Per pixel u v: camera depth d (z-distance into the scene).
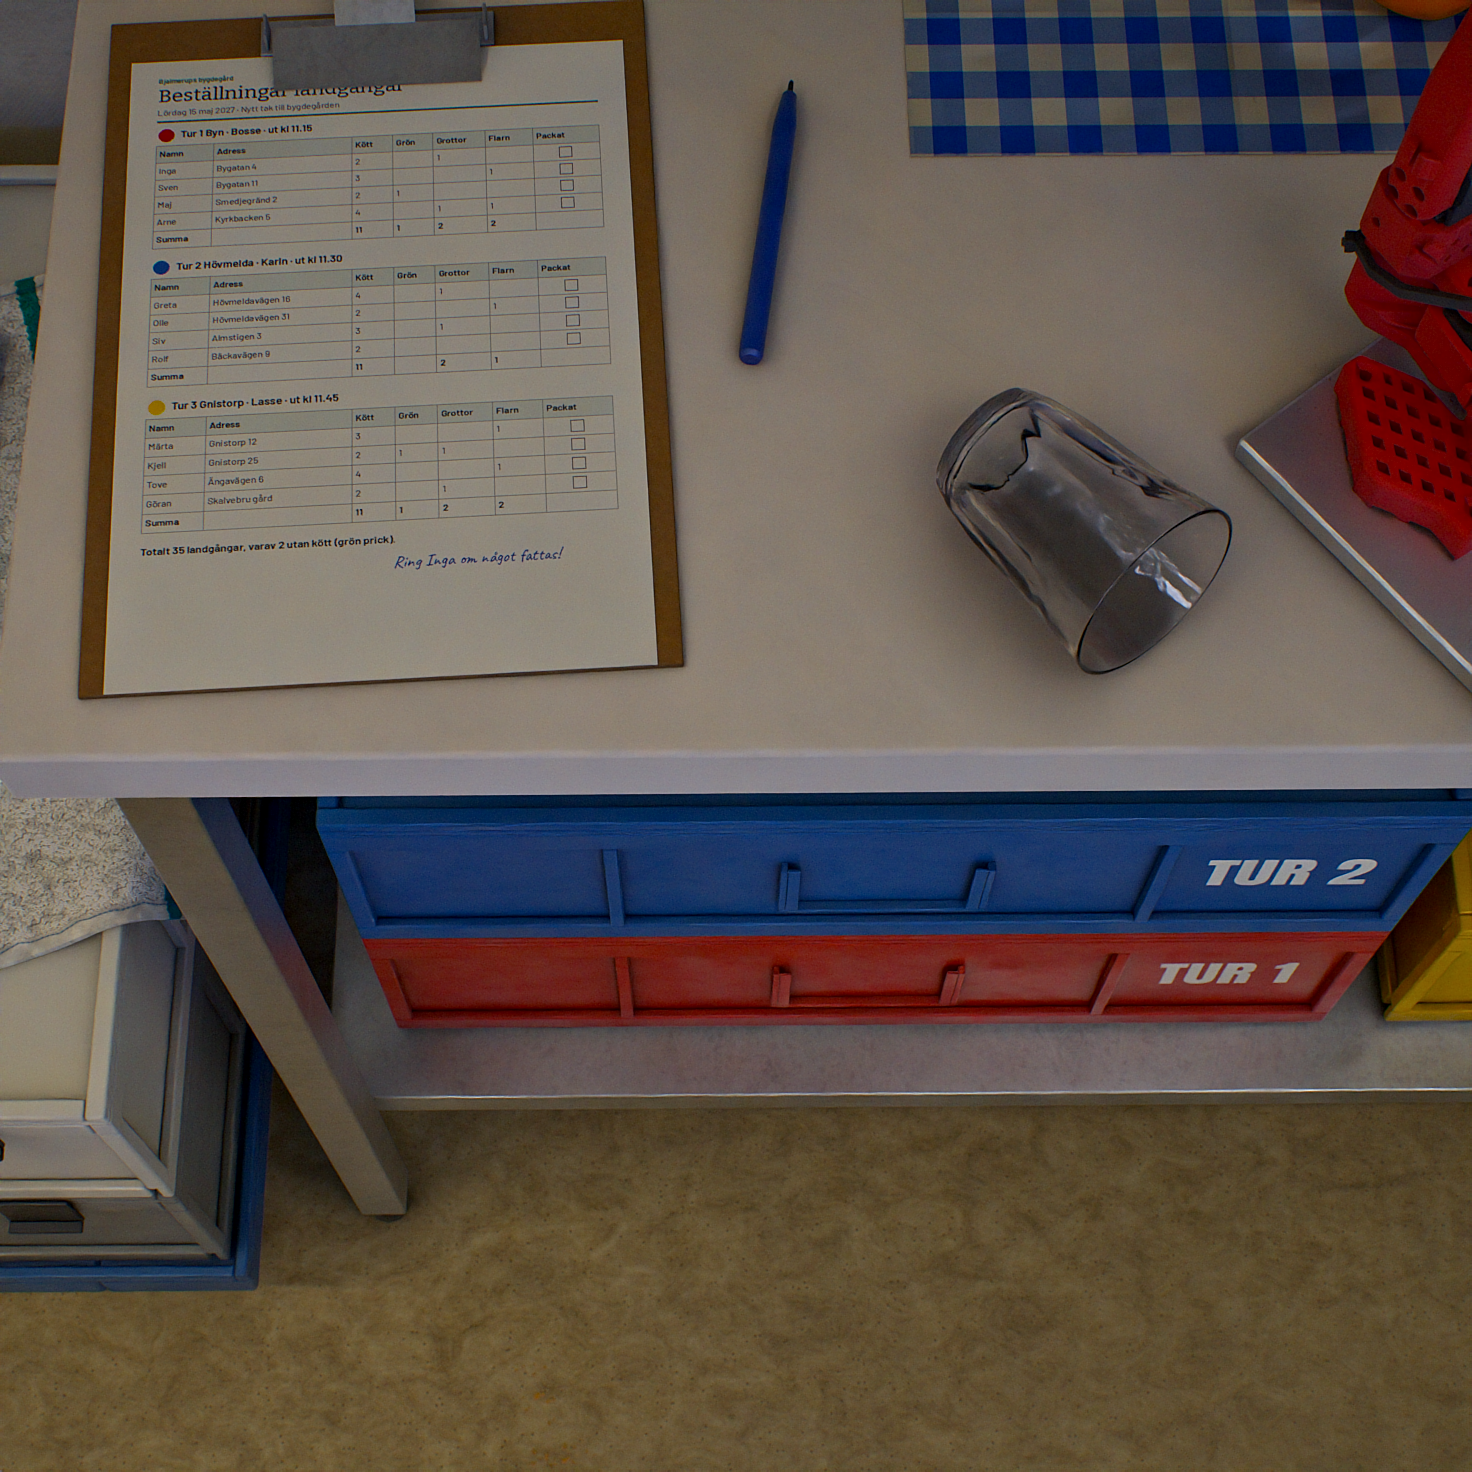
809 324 0.981
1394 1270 1.726
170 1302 1.717
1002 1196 1.747
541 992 1.515
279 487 0.947
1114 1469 1.671
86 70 1.032
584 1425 1.683
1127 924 1.385
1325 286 0.988
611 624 0.923
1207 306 0.984
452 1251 1.731
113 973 1.272
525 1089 1.553
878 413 0.964
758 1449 1.677
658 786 0.932
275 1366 1.699
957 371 0.972
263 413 0.960
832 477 0.953
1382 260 0.905
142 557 0.934
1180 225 1.000
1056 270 0.991
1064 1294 1.719
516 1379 1.695
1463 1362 1.701
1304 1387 1.694
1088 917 1.383
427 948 1.414
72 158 1.014
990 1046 1.564
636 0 1.043
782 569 0.936
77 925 1.282
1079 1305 1.716
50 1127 1.257
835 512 0.946
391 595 0.928
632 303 0.981
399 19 1.028
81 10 1.045
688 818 1.239
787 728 0.909
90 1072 1.251
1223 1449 1.677
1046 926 1.387
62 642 0.923
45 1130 1.262
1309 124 1.020
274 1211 1.743
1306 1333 1.709
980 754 0.907
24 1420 1.684
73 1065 1.261
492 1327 1.710
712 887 1.343
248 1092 1.604
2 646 0.923
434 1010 1.545
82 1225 1.438
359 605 0.926
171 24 1.038
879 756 0.908
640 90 1.024
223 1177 1.566
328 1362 1.700
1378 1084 1.554
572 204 1.000
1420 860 1.304
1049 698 0.914
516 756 0.906
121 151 1.011
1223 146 1.015
